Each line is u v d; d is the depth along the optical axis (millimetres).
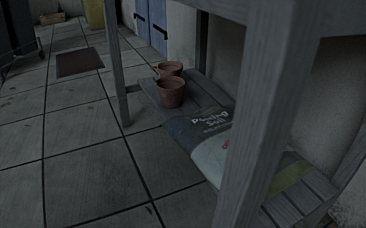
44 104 1405
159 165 991
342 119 636
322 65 659
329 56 626
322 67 661
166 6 1629
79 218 772
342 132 644
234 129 242
